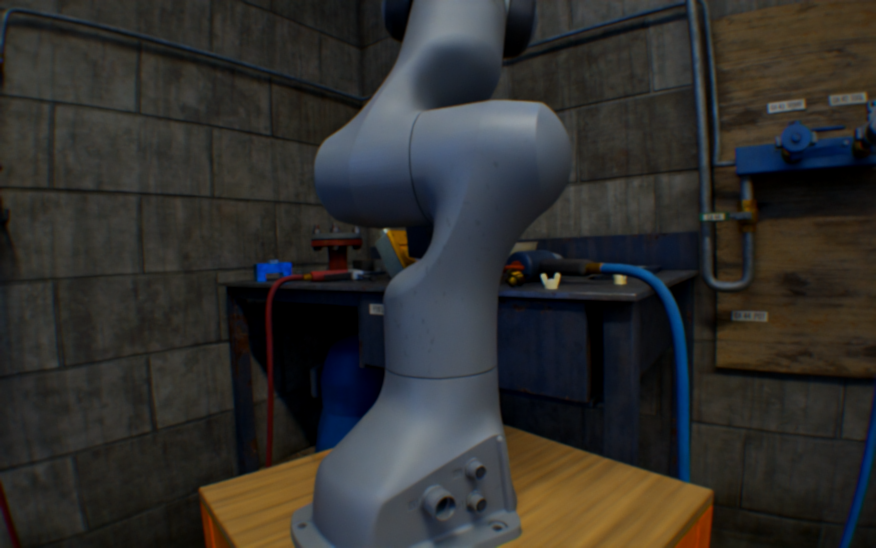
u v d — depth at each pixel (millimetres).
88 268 1140
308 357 1710
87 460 1117
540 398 767
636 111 1267
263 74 1559
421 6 467
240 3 1479
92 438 1132
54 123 1066
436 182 387
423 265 396
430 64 437
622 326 669
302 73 1691
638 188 1277
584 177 1371
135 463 1218
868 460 629
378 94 436
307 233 1710
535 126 361
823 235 991
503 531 378
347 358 1375
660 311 1021
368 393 1368
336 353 1394
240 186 1497
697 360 1201
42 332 1049
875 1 857
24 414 1005
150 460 1252
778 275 1056
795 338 1037
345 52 1859
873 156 838
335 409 1366
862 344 945
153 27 1256
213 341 1421
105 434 1159
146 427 1249
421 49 435
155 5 1256
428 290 393
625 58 1275
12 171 992
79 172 1118
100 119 1155
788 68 1009
